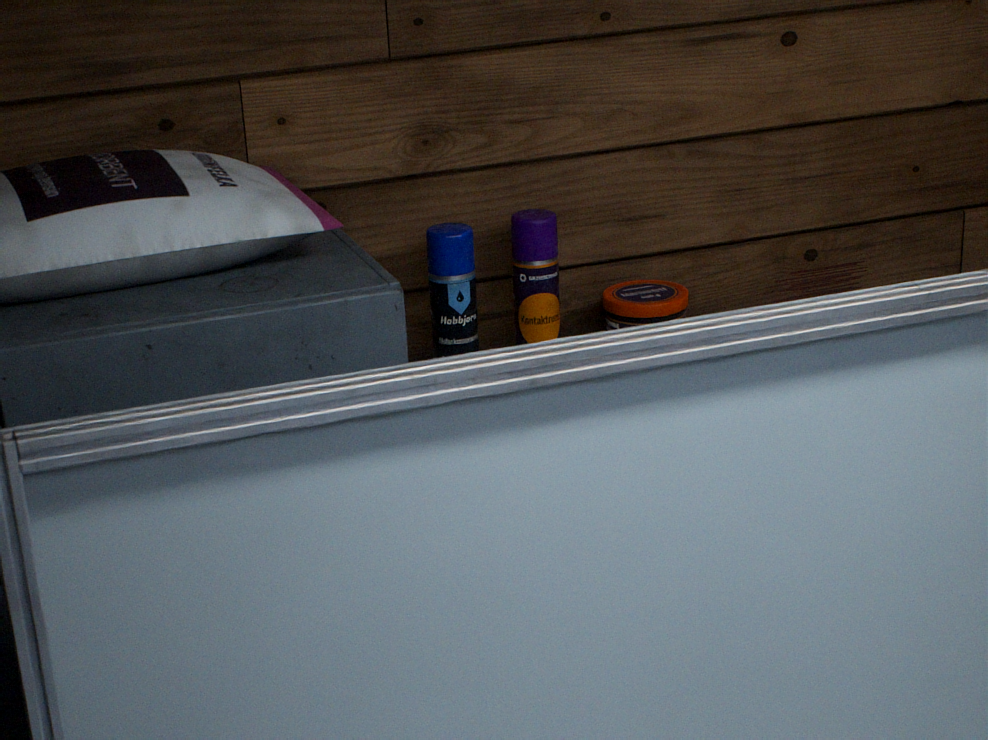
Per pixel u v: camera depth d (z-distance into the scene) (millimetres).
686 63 2268
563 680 1839
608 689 1861
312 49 2112
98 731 1692
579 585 1801
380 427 1664
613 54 2233
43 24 2006
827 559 1887
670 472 1783
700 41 2263
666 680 1881
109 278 1795
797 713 1954
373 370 1641
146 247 1788
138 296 1799
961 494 1910
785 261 2424
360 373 1637
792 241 2415
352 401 1619
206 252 1811
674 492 1794
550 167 2263
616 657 1849
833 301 1754
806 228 2413
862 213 2432
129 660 1674
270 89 2114
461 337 2184
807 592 1895
